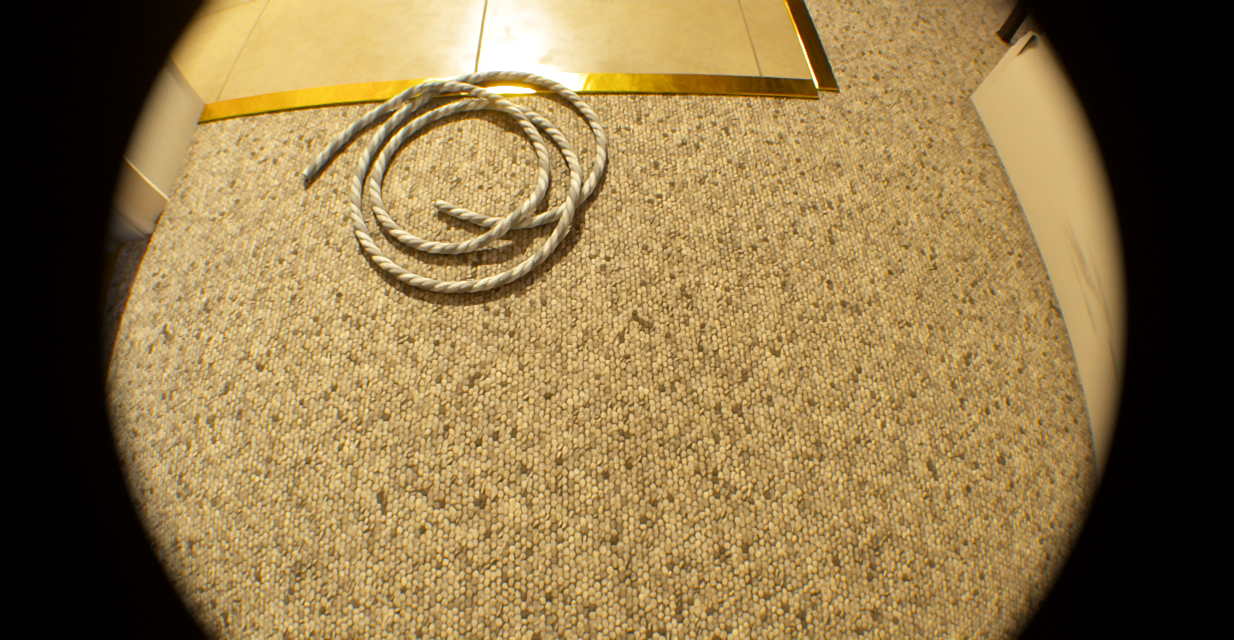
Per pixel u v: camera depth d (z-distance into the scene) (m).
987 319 0.404
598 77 0.486
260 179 0.428
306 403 0.351
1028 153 0.439
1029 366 0.388
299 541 0.313
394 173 0.434
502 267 0.402
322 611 0.297
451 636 0.297
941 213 0.446
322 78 0.479
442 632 0.298
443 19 0.519
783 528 0.333
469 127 0.458
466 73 0.485
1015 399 0.376
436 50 0.498
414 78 0.480
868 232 0.432
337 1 0.532
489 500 0.332
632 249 0.413
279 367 0.360
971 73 0.536
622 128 0.464
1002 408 0.372
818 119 0.483
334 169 0.434
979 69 0.542
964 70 0.537
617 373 0.371
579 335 0.382
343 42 0.502
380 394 0.357
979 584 0.318
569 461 0.345
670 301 0.396
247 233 0.405
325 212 0.416
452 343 0.375
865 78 0.513
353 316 0.379
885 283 0.412
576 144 0.454
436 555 0.316
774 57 0.515
